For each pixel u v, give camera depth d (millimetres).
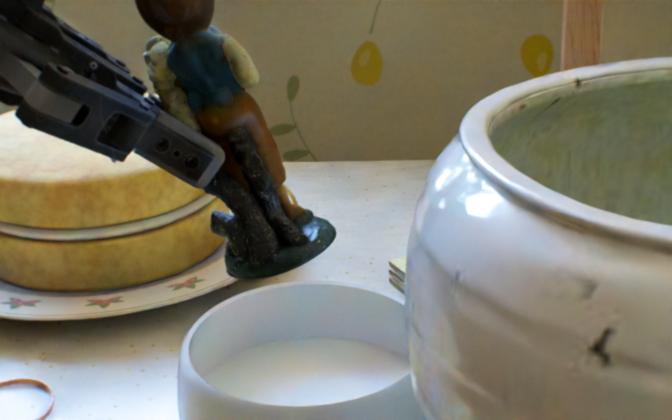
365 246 950
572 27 1010
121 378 780
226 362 730
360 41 1283
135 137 487
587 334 388
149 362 797
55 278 865
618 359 384
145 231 865
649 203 604
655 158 592
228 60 509
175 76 524
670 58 554
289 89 1310
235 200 539
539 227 411
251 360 731
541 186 421
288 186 1073
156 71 517
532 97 523
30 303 838
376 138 1329
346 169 1106
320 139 1333
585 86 540
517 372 409
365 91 1307
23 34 471
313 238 545
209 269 880
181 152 514
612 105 567
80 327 845
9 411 750
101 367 794
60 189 834
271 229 541
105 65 490
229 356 733
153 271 877
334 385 701
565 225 405
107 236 853
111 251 858
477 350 423
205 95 522
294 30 1282
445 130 1321
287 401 687
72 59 490
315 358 730
